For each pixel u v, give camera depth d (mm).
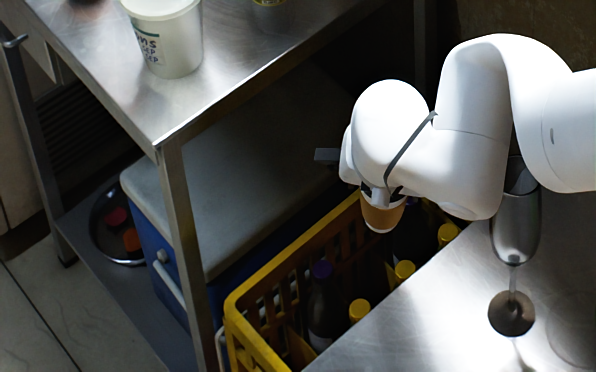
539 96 982
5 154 2400
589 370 1385
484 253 1495
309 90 2285
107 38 1820
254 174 2146
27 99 2258
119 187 2488
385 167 1092
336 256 2179
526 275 1473
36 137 2315
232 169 2154
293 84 2296
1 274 2519
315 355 1930
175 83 1758
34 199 2508
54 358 2385
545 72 1021
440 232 1938
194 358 2235
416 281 1466
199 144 2193
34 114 2286
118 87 1752
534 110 977
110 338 2416
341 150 1267
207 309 1938
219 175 2144
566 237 1512
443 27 2098
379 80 2360
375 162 1090
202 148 2186
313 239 1922
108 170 2710
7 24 2024
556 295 1454
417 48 2088
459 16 2044
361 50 2365
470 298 1450
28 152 2348
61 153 2502
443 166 1088
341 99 2270
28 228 2599
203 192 2118
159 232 2115
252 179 2138
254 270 2108
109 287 2339
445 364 1389
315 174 2147
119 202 2477
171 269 2144
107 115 2550
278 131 2215
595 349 1404
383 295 2112
